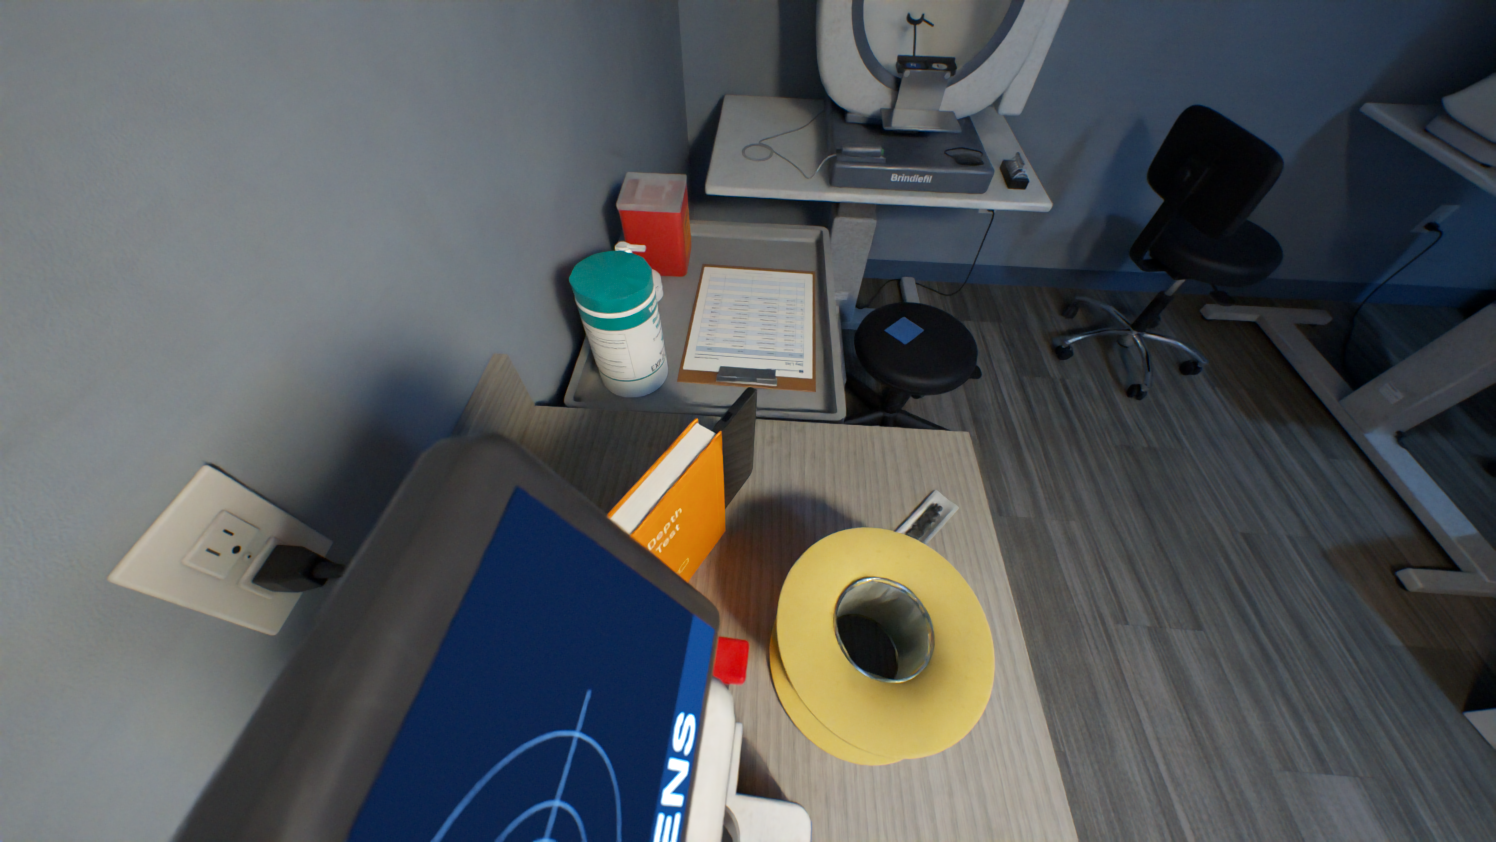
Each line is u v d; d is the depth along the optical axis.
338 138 0.381
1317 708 1.307
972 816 0.432
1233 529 1.604
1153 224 1.585
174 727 0.298
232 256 0.312
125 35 0.257
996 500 1.639
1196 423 1.859
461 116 0.525
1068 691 1.308
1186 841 1.138
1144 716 1.281
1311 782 1.213
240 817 0.072
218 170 0.302
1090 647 1.375
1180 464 1.747
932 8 1.434
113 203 0.256
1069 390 1.940
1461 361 1.543
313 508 0.377
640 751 0.143
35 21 0.226
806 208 2.078
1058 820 0.433
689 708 0.170
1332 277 2.220
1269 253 1.578
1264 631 1.418
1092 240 2.131
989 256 2.214
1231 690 1.325
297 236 0.352
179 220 0.284
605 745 0.130
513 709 0.106
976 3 1.387
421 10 0.461
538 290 0.719
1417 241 2.070
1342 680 1.349
